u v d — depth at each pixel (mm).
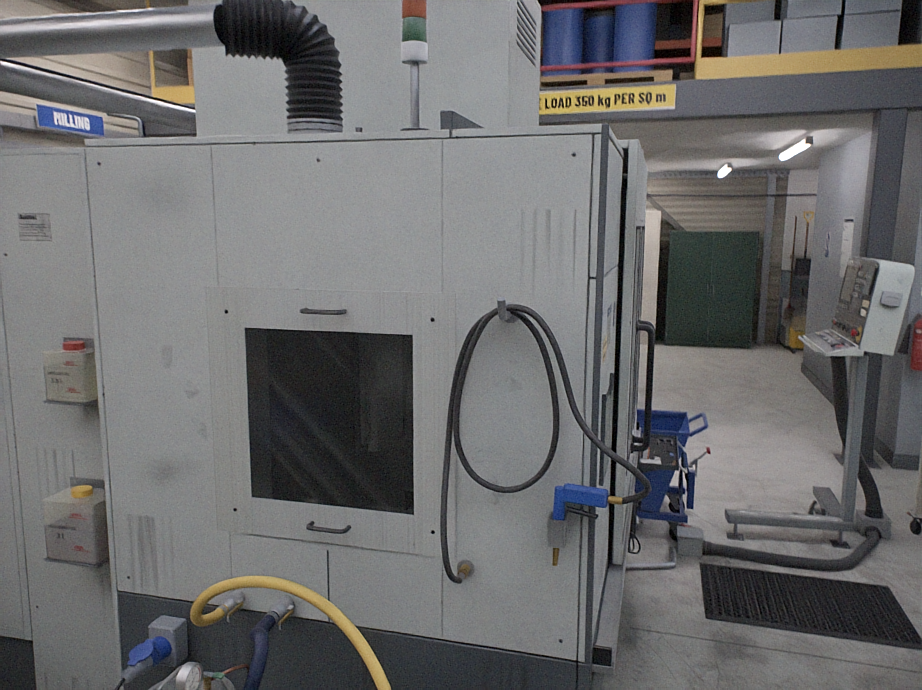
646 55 6140
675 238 11149
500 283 1656
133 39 2052
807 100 5452
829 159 8457
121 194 1882
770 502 4959
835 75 5382
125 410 1981
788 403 7729
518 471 1713
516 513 1730
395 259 1714
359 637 1592
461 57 2393
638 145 2069
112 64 6588
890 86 5304
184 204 1839
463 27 2377
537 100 2890
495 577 1769
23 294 2196
